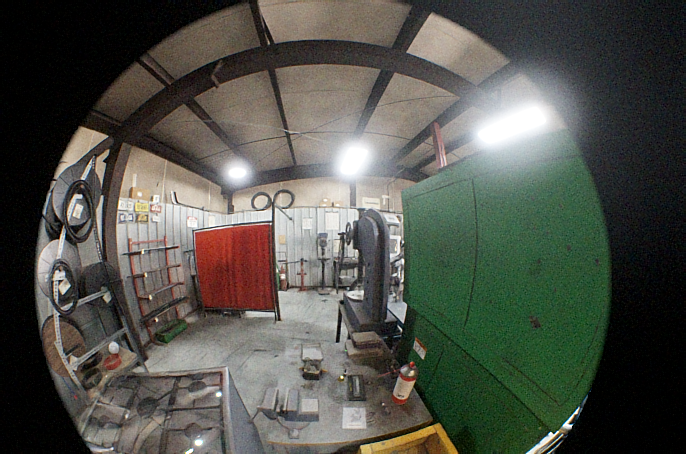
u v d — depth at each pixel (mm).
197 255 2648
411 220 662
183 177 2494
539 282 146
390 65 649
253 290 2878
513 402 160
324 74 1104
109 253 880
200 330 2427
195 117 1303
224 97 1157
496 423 179
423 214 565
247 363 1820
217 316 3035
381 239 877
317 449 372
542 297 138
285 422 409
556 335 91
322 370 657
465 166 292
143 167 1331
